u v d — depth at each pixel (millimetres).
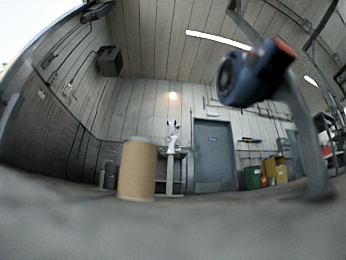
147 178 1249
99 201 731
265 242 184
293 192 809
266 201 752
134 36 2949
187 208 847
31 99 1045
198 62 3703
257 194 1394
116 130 3463
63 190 736
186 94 4269
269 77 768
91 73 2523
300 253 80
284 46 533
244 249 184
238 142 3707
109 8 1843
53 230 168
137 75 4302
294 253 91
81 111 2374
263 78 790
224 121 3961
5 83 548
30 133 1077
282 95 839
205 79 4333
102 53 2529
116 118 3620
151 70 4095
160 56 3580
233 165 3466
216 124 4085
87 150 2732
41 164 1267
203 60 3614
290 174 3371
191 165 3275
